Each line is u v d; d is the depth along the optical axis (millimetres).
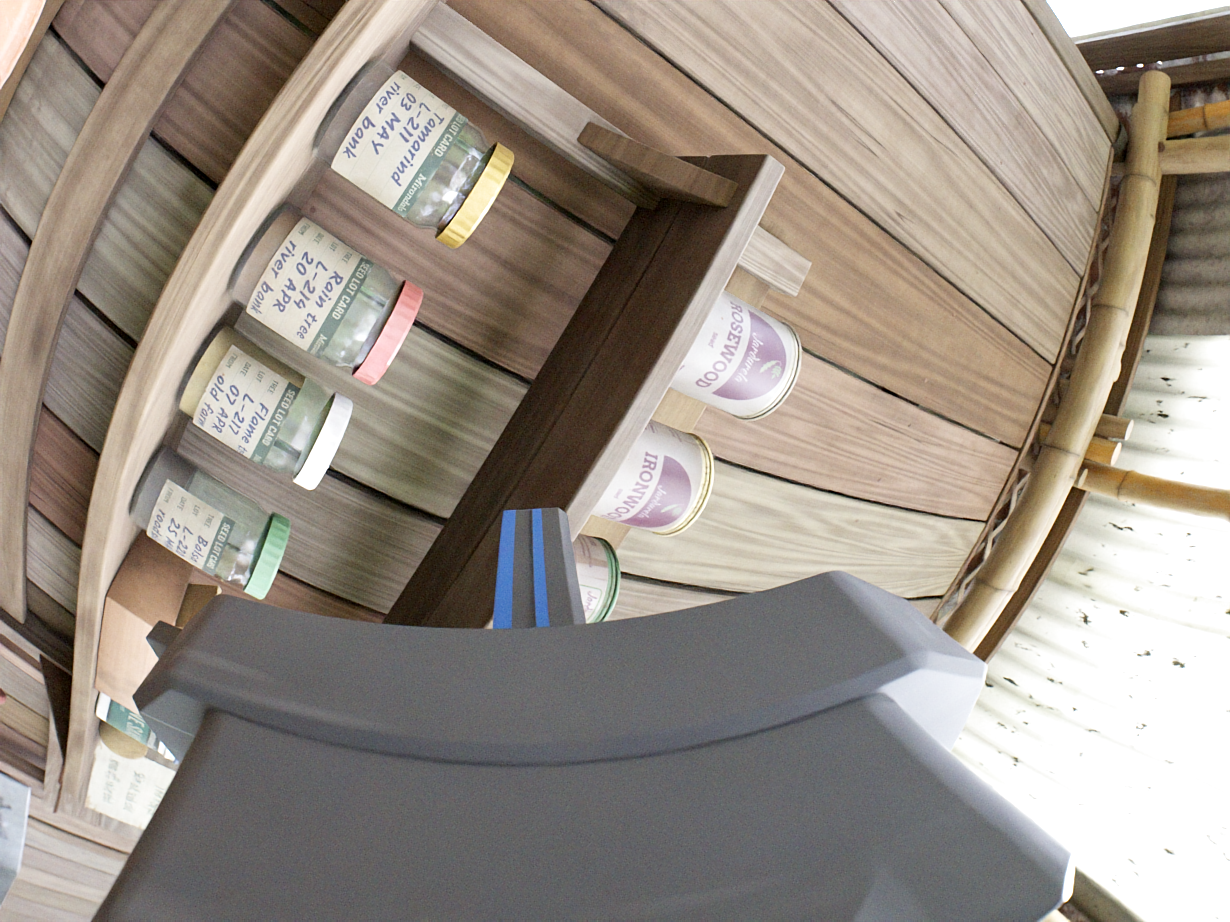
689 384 396
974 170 824
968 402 778
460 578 332
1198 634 280
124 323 335
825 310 662
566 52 561
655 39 604
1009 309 844
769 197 404
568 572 76
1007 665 624
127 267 347
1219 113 980
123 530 176
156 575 196
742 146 636
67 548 202
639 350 375
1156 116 1087
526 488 361
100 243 336
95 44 354
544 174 536
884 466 684
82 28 347
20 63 285
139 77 345
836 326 667
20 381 227
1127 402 910
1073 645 533
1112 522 719
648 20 603
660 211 496
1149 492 632
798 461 620
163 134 382
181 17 368
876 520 669
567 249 535
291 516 371
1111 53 1379
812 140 680
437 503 439
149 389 191
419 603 343
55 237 285
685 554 538
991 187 842
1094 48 1411
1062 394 971
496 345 492
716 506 564
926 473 723
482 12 529
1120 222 1027
